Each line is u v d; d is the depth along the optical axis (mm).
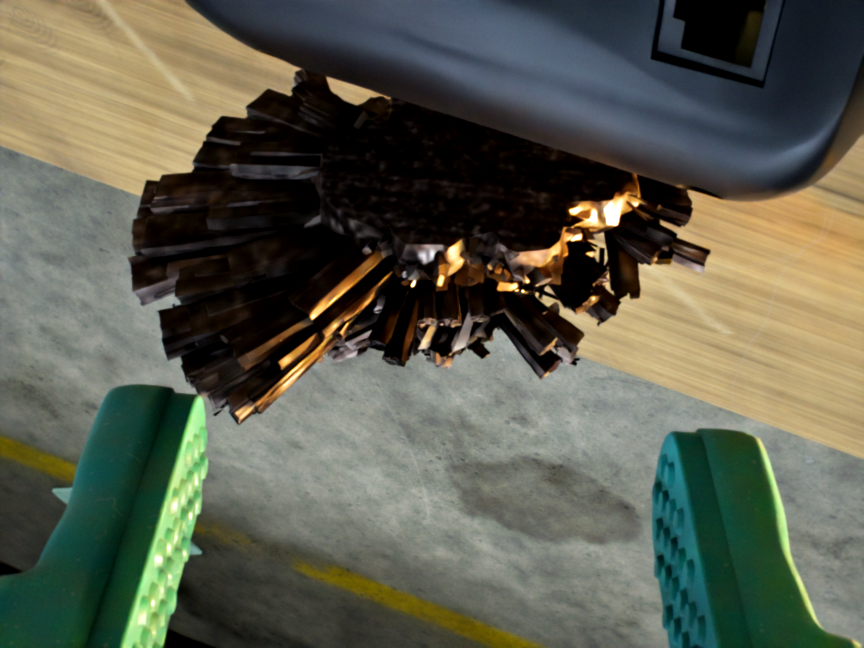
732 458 158
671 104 160
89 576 134
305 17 176
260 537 2248
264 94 232
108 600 133
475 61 169
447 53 170
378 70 180
